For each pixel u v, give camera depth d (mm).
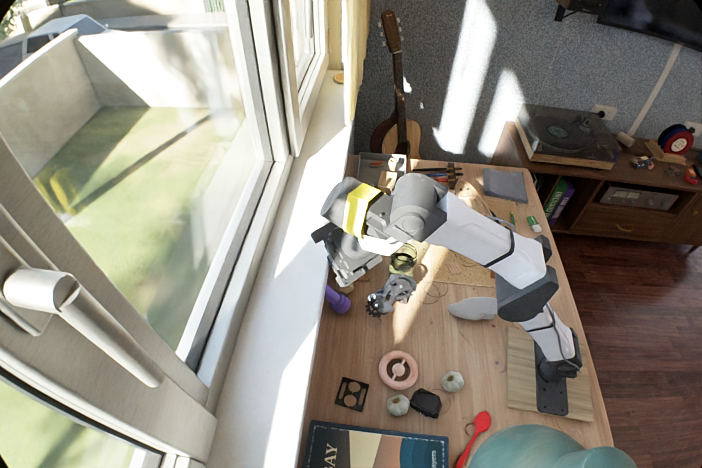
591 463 224
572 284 1871
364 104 1974
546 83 1772
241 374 569
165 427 340
